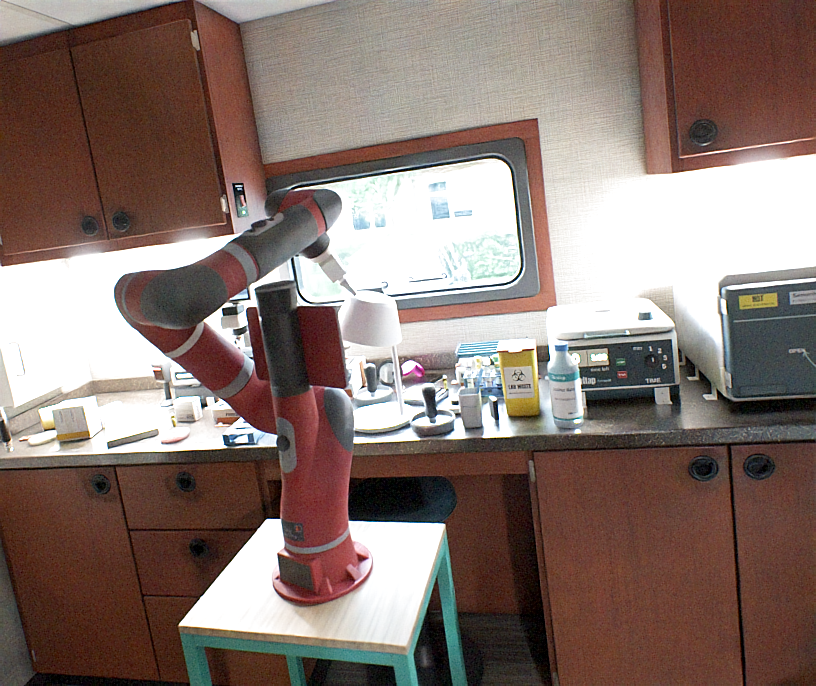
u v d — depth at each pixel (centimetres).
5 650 197.1
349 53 201.7
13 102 196.2
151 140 187.2
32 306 208.6
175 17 180.8
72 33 189.4
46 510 189.8
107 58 185.9
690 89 150.9
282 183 214.0
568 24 185.0
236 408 131.7
